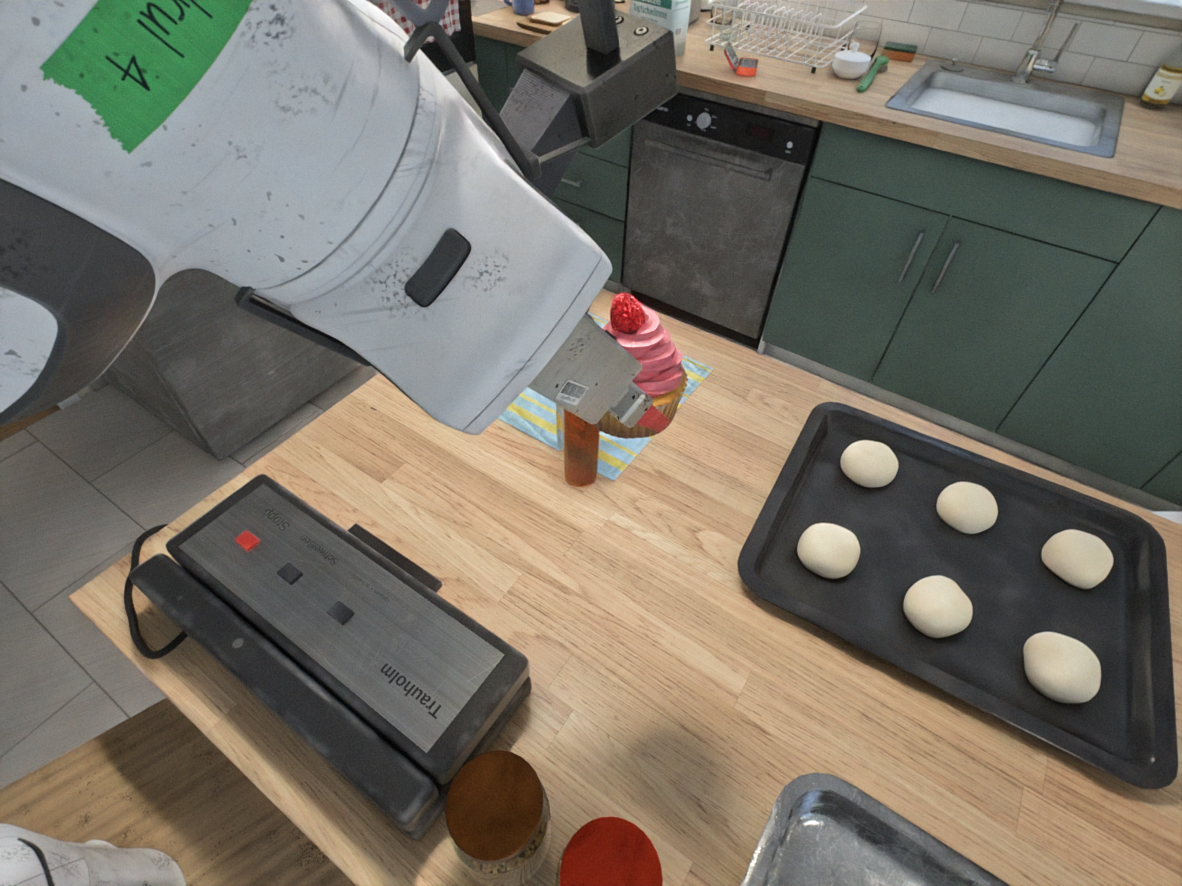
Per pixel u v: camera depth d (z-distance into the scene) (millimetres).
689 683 585
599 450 781
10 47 104
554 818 507
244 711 556
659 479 753
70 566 1661
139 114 118
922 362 1952
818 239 1901
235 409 1830
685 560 676
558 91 212
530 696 572
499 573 659
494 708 498
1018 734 562
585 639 612
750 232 2001
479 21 2078
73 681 1457
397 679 504
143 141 123
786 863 489
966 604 609
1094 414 1758
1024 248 1608
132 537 1727
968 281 1732
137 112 118
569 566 667
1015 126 1679
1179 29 1629
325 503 714
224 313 1673
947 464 772
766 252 2012
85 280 139
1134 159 1449
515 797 423
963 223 1652
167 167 129
